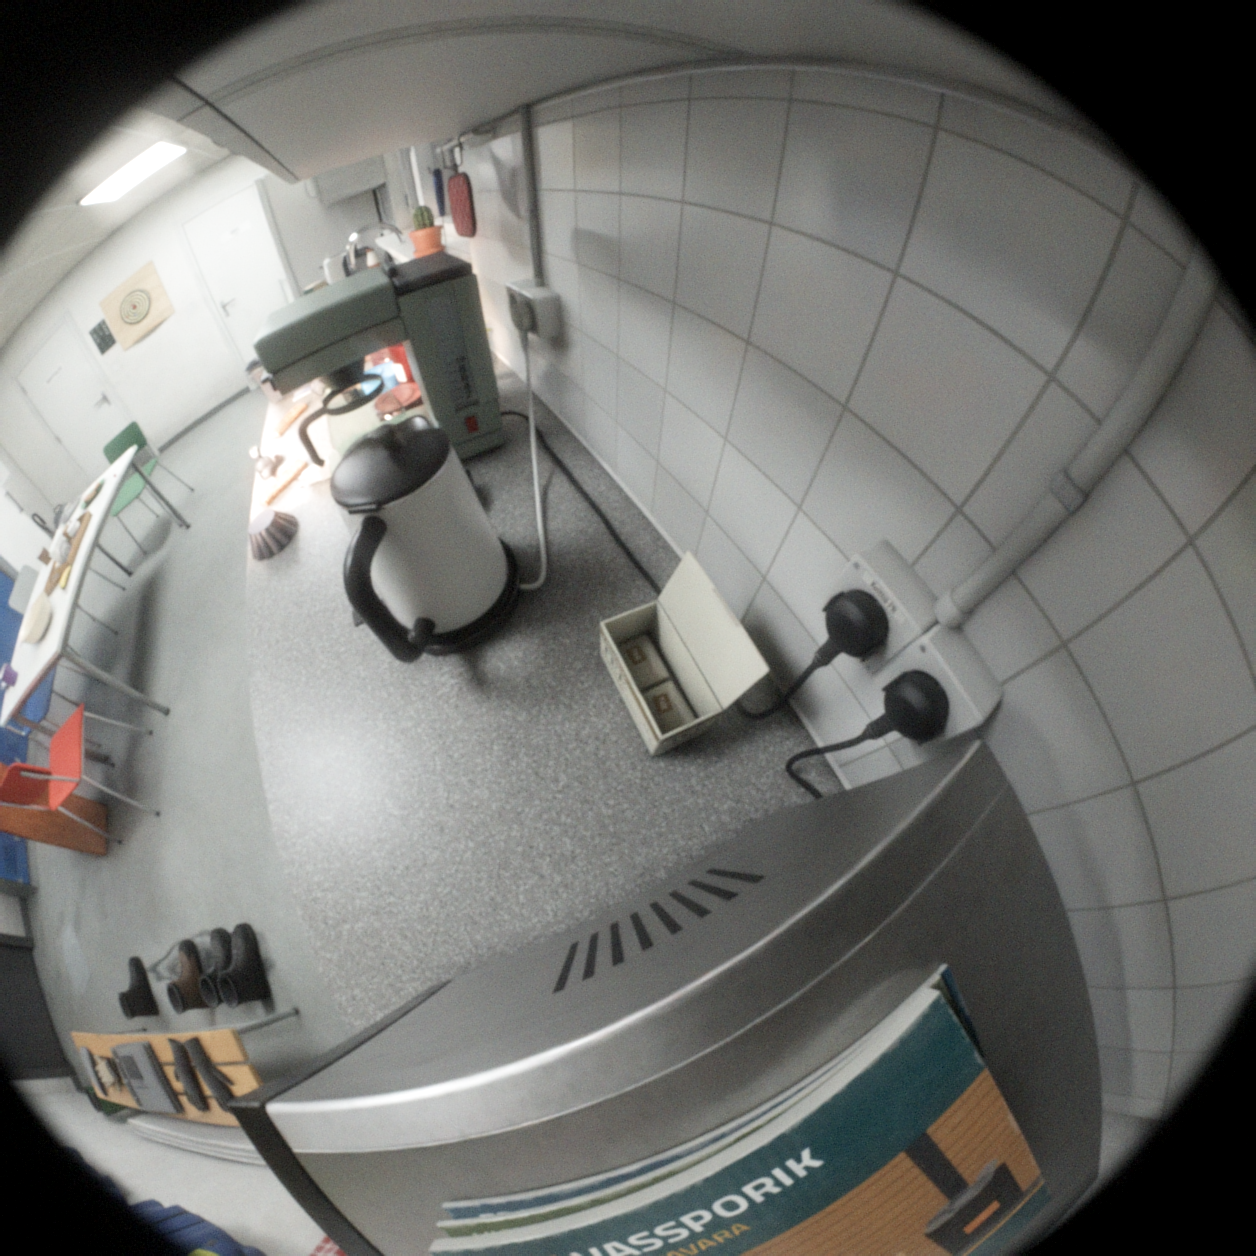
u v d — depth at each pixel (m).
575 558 0.540
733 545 0.425
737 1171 0.061
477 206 0.478
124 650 1.529
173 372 2.070
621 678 0.420
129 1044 0.368
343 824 0.392
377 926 0.346
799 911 0.118
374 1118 0.077
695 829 0.396
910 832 0.124
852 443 0.233
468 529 0.384
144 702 1.219
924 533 0.215
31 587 0.989
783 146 0.114
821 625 0.353
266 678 0.468
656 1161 0.073
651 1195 0.060
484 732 0.441
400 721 0.445
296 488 0.637
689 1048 0.096
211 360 2.279
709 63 0.081
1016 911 0.103
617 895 0.369
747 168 0.145
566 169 0.266
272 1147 0.058
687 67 0.092
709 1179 0.060
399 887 0.367
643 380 0.411
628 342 0.393
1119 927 0.103
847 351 0.194
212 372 2.381
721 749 0.431
